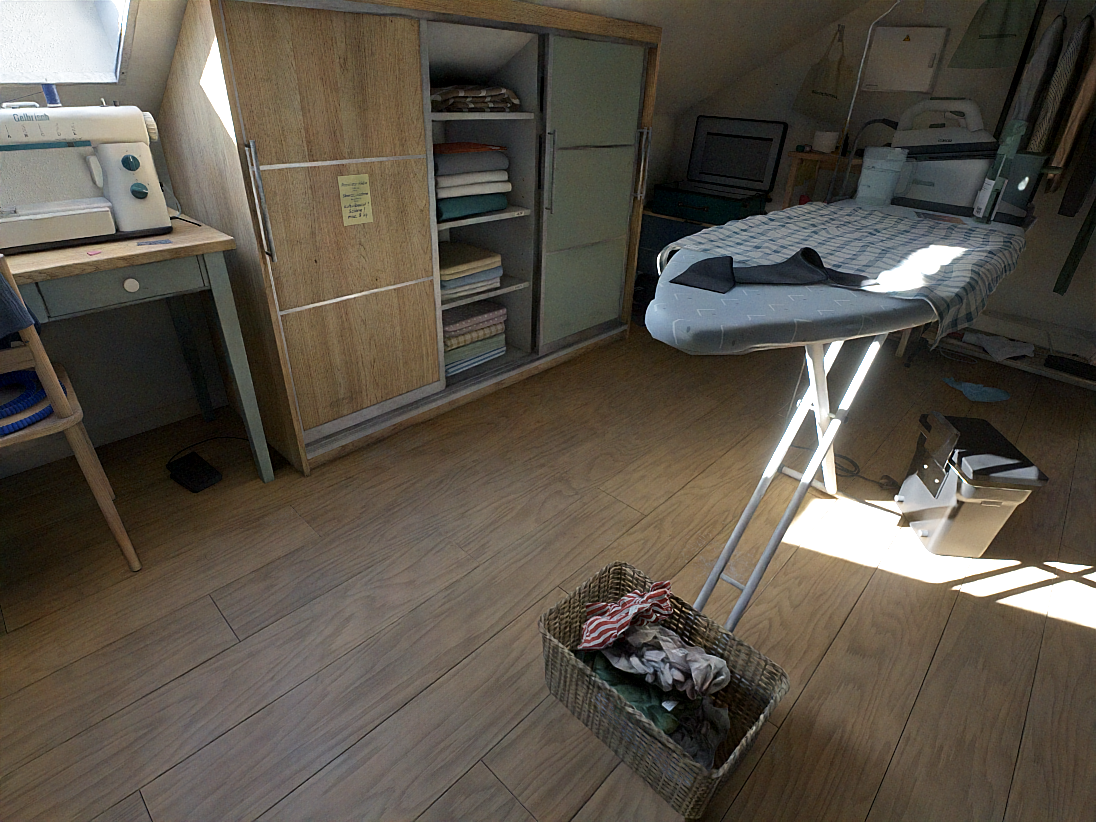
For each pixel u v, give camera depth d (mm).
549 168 2087
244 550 1501
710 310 669
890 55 2626
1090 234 2075
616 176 2379
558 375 2487
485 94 1894
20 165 1492
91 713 1091
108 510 1324
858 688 1213
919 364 2753
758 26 2550
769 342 651
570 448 1992
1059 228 2478
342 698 1152
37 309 1194
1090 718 1156
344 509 1663
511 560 1513
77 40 1404
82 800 954
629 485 1819
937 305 717
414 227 1800
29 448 1739
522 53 1973
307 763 1035
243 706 1125
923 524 1617
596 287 2561
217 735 1071
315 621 1314
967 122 1423
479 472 1849
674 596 1168
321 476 1796
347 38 1443
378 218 1698
